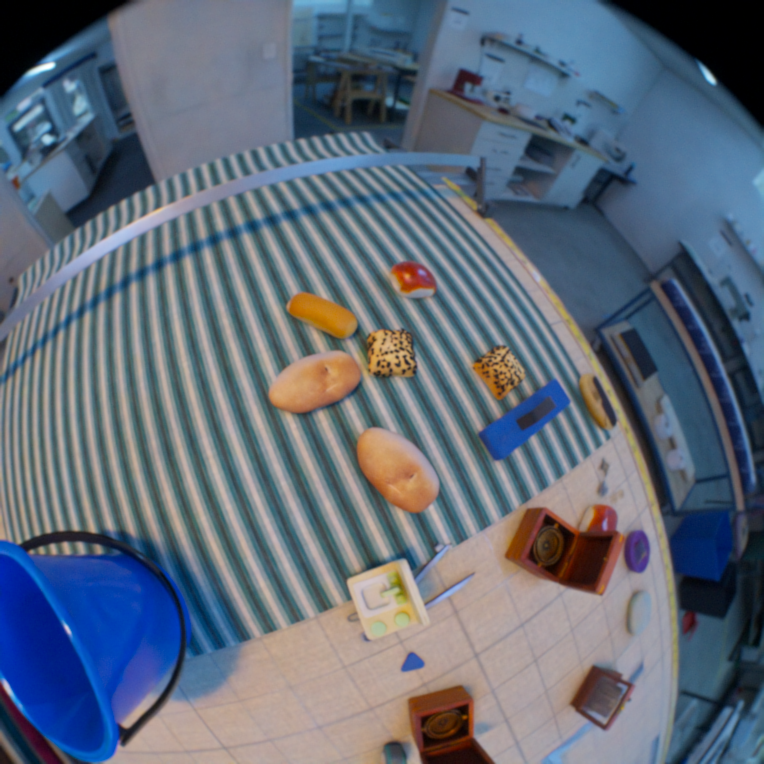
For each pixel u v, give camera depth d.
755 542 1.469
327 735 0.359
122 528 0.397
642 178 1.587
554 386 0.512
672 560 1.477
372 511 0.455
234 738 0.334
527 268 0.625
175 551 0.404
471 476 0.485
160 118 0.730
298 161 0.648
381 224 0.596
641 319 1.973
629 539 0.483
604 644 0.440
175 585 0.388
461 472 0.484
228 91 0.780
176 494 0.424
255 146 1.285
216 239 0.543
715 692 1.180
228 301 0.508
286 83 0.871
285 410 0.456
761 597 1.156
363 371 0.504
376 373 0.486
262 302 0.514
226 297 0.509
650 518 0.517
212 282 0.515
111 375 0.449
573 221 2.198
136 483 0.417
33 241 0.821
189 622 0.377
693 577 1.347
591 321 1.814
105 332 0.466
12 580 0.175
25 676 0.127
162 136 0.862
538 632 0.437
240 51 0.516
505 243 0.639
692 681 1.234
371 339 0.486
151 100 0.571
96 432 0.423
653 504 0.526
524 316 0.580
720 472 1.779
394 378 0.507
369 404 0.492
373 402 0.493
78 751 0.094
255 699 0.363
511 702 0.400
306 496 0.449
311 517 0.443
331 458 0.466
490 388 0.518
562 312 0.605
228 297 0.510
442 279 0.573
